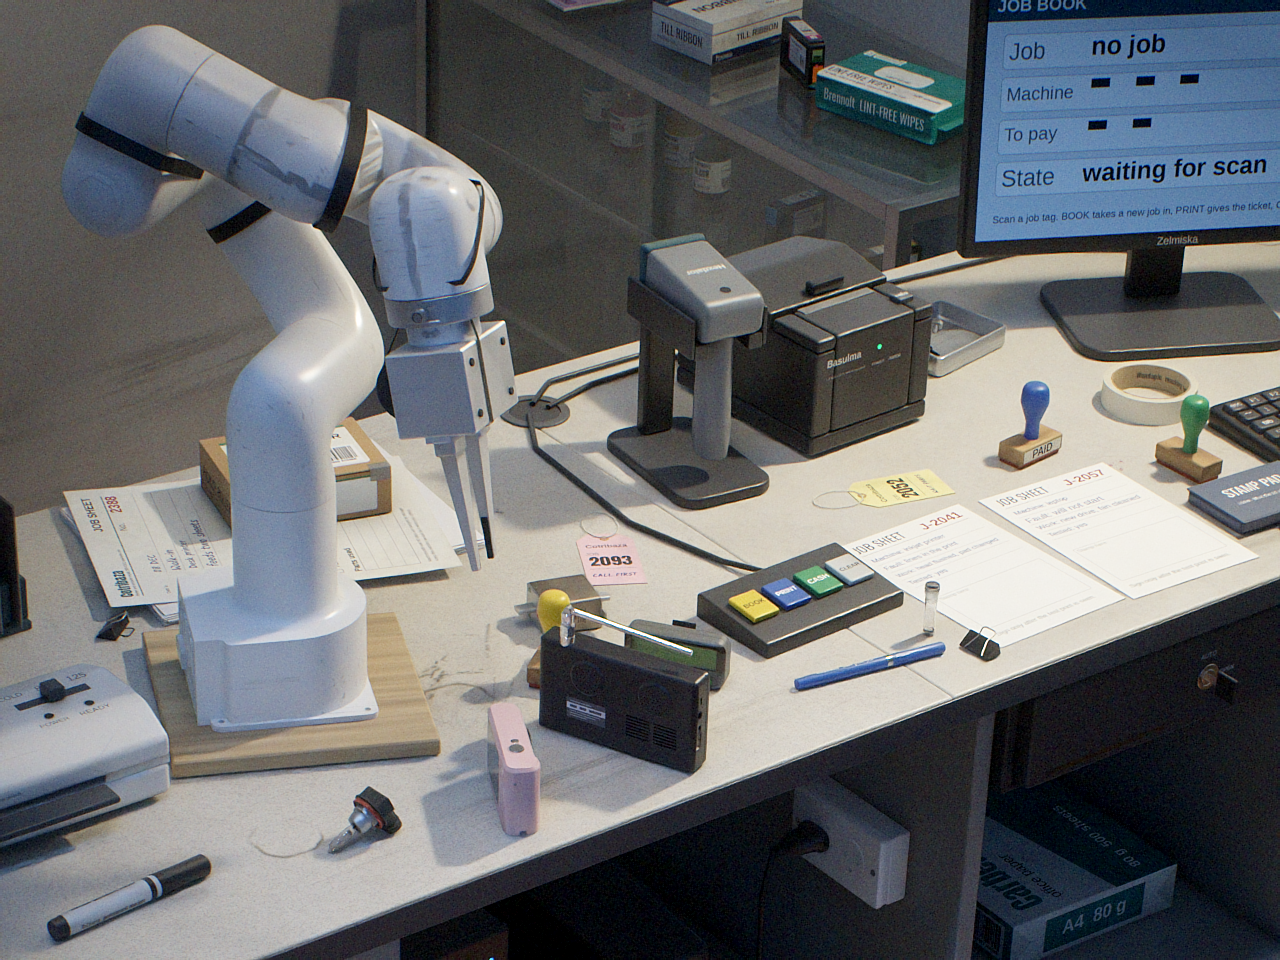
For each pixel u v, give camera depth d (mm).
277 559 2748
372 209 2576
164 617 2947
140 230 2649
